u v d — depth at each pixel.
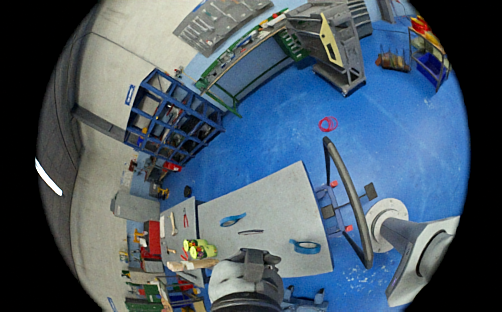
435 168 0.356
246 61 2.010
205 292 1.438
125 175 3.613
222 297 0.059
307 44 1.232
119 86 1.547
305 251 0.335
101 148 2.566
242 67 2.099
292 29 0.965
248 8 1.177
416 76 0.536
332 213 0.838
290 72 2.013
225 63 1.569
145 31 0.997
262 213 0.597
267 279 0.085
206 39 1.527
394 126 0.800
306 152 1.398
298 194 0.525
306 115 1.549
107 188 2.732
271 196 0.602
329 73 1.358
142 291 1.538
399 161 0.707
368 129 1.003
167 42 1.347
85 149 2.191
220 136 2.643
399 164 0.701
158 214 3.838
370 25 0.864
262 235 0.551
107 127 2.023
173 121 2.165
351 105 1.188
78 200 1.379
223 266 0.099
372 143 0.945
